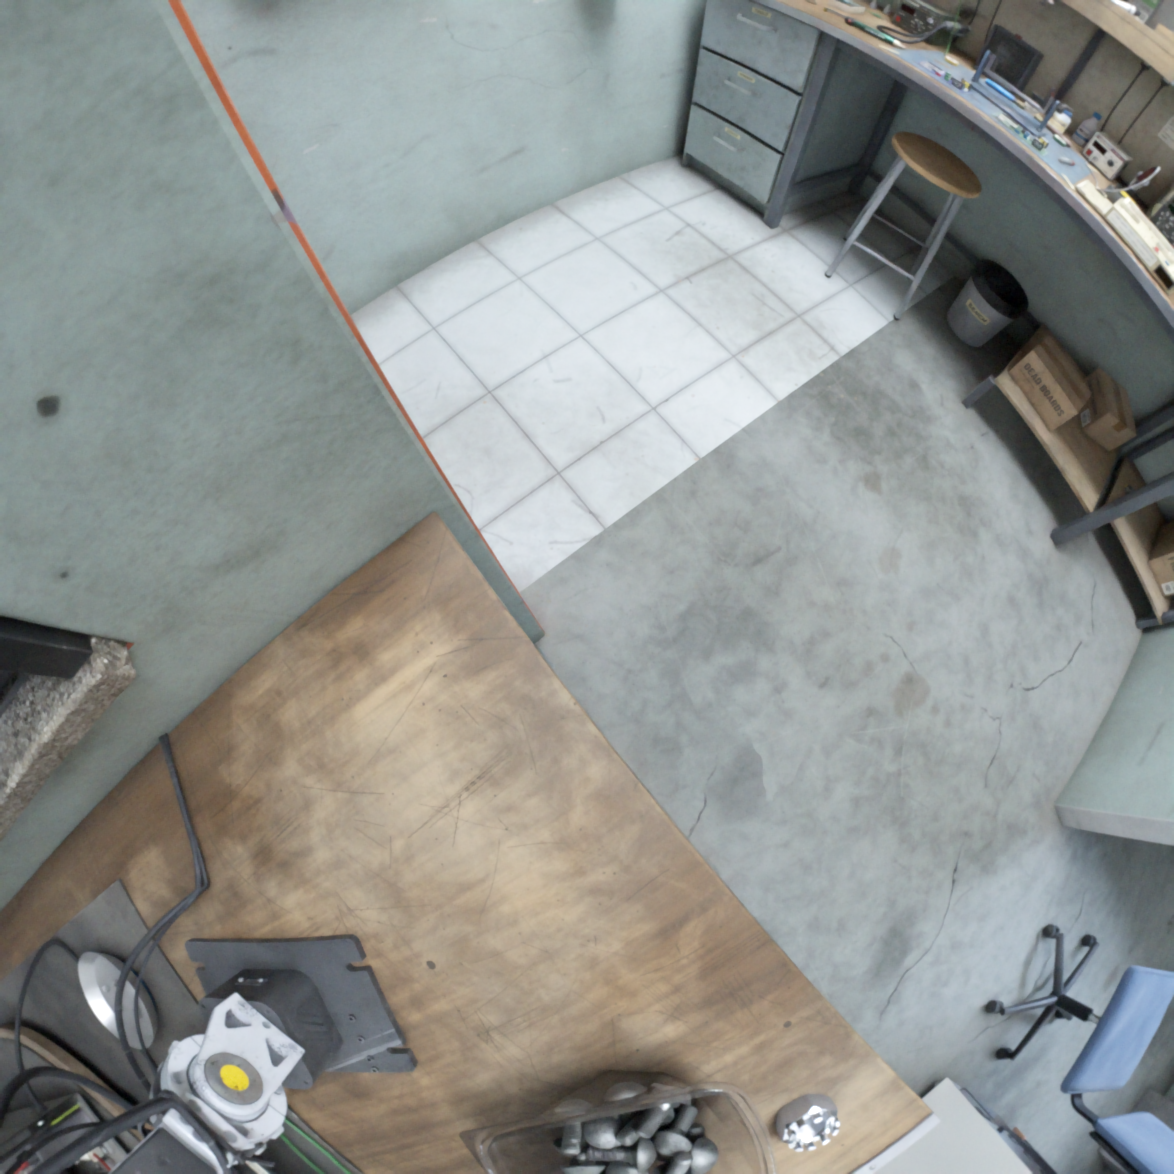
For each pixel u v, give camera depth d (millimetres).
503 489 1323
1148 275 517
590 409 1370
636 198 1577
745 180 1439
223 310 132
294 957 278
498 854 308
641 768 1167
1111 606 1208
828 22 704
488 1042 273
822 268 1498
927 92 700
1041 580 1238
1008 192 1046
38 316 79
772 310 1448
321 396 200
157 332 118
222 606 266
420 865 306
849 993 995
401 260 1418
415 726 327
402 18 682
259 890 299
